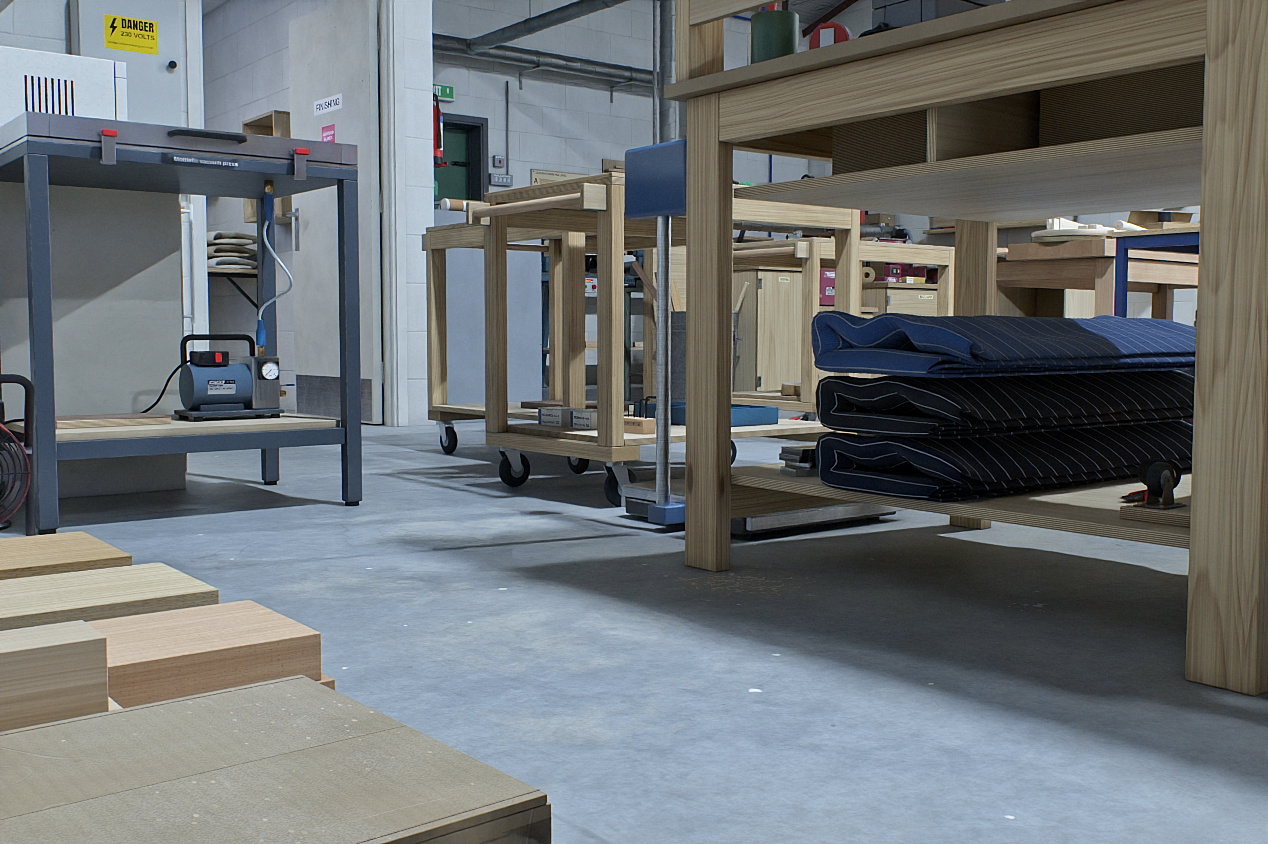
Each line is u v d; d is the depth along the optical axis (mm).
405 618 1899
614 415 3030
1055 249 5908
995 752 1297
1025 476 1983
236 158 2882
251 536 2658
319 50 6045
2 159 2796
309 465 4068
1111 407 2152
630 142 10383
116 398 3332
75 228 3244
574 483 3594
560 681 1558
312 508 3079
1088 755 1288
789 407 5028
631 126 10380
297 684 631
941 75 1823
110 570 1142
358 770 507
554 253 4748
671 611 1949
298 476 3759
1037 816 1126
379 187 6010
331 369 6093
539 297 6197
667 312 2682
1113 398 2188
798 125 2056
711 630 1826
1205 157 1516
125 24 4777
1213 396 1521
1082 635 1798
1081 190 2110
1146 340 2234
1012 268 6236
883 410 2036
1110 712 1434
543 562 2362
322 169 3015
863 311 7713
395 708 1446
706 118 2233
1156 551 2490
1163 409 2263
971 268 2752
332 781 495
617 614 1928
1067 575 2242
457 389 5932
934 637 1785
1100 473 2121
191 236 3516
